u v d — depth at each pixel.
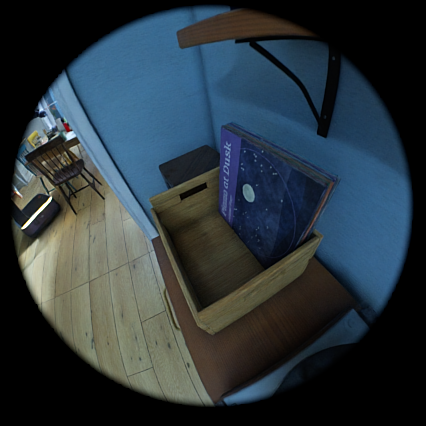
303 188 0.290
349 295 0.417
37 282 1.420
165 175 0.696
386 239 0.304
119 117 0.646
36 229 1.825
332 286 0.443
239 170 0.448
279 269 0.319
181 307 0.475
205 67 0.647
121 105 0.624
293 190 0.311
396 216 0.269
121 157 0.744
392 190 0.262
